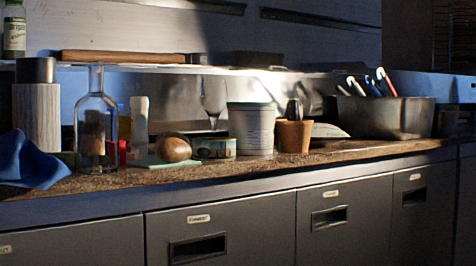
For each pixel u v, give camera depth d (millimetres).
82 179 1024
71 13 1842
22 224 976
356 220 1641
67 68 1398
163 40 2099
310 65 2543
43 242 1001
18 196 940
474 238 2238
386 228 1755
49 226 1016
